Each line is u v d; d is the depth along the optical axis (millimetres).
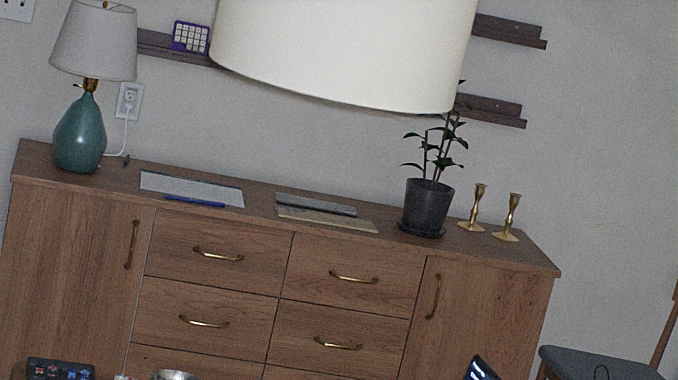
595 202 4899
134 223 4221
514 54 4732
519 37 4617
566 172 4858
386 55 2250
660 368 5086
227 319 4348
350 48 2236
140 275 4277
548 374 4877
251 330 4367
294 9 2240
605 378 4707
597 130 4836
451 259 4400
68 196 4189
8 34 4493
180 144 4653
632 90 4818
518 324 4483
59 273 4242
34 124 4573
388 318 4418
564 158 4845
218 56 2353
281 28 2252
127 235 4242
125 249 4251
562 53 4754
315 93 2253
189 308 4323
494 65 4732
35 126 4575
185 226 4259
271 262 4323
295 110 4678
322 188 4755
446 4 2278
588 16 4735
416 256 4381
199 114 4638
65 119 4285
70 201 4194
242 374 4398
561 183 4865
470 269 4416
